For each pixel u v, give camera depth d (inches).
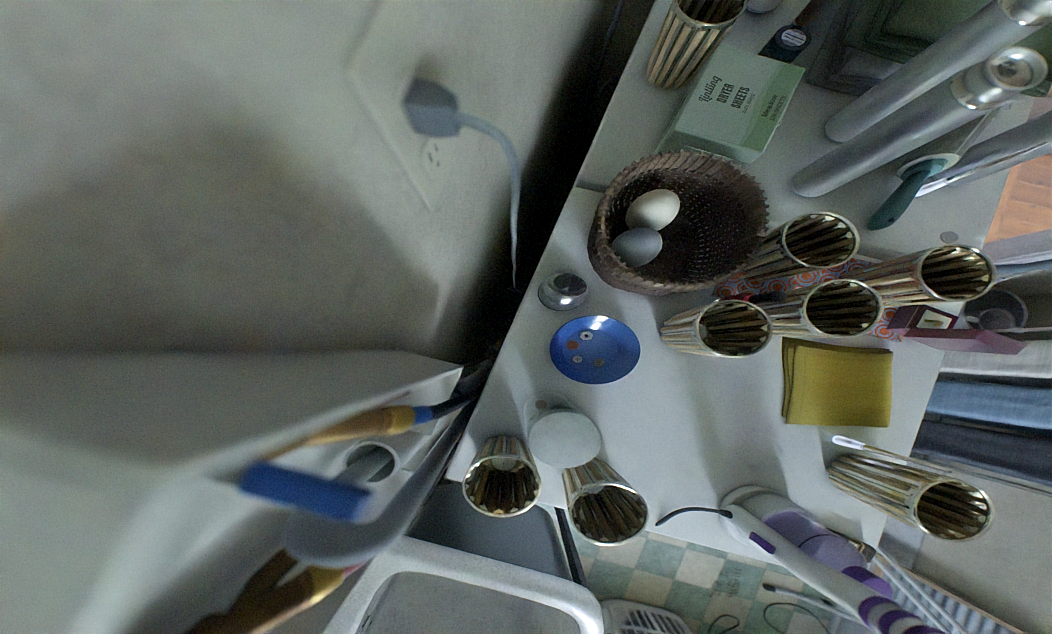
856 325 11.44
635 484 13.94
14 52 2.04
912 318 13.48
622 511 11.94
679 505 13.87
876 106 12.82
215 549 5.82
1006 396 33.95
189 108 2.99
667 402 14.17
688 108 12.37
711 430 14.08
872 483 12.11
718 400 14.16
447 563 15.17
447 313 15.74
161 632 5.37
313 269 5.47
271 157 3.94
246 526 6.46
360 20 4.32
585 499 13.36
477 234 14.88
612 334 14.09
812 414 13.85
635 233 11.82
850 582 8.90
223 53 3.06
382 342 9.60
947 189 14.76
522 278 51.11
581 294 13.06
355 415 6.19
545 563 17.85
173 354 3.56
